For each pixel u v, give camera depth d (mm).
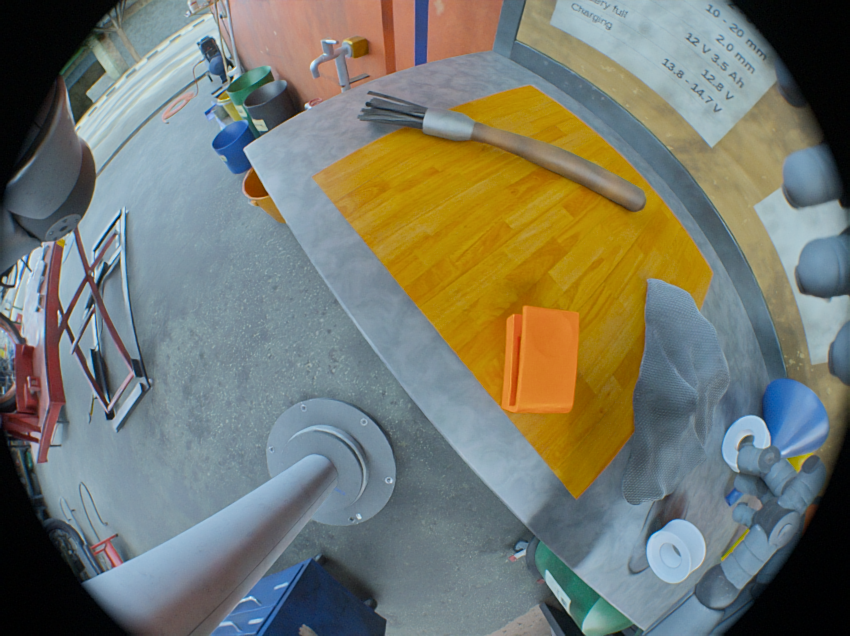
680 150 150
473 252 154
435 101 193
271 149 176
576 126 193
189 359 983
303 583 545
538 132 186
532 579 781
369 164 169
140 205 1219
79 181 65
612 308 149
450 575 798
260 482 873
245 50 1172
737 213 127
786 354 109
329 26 433
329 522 812
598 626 285
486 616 720
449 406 135
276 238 1140
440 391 136
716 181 133
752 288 141
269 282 1086
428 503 890
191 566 155
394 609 732
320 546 814
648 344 139
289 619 365
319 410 924
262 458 902
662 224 170
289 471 607
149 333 999
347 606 573
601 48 138
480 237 157
